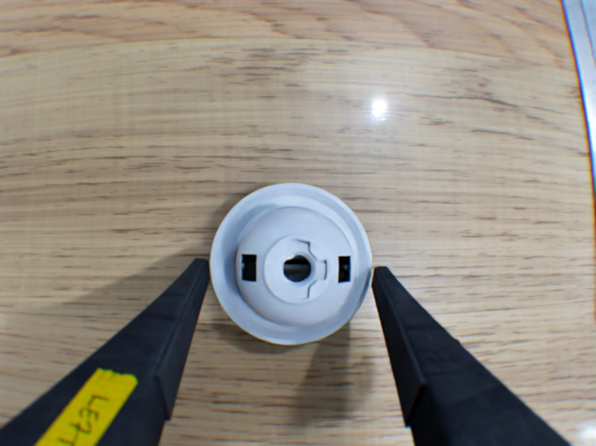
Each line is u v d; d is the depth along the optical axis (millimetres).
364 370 153
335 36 161
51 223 148
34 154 149
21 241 146
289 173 156
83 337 146
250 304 105
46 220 147
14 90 150
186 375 148
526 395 157
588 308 162
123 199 150
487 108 164
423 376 81
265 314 103
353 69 161
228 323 150
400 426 152
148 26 156
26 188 148
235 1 159
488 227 160
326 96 159
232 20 158
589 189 166
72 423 59
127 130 152
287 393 150
